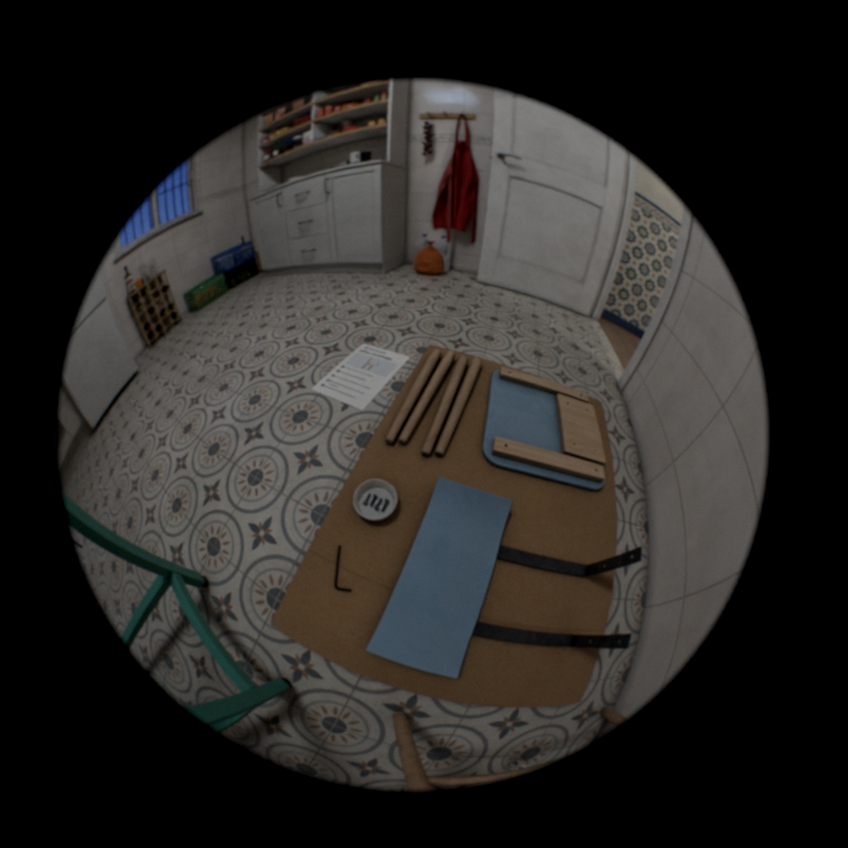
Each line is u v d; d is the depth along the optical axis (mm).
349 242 1381
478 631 358
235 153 703
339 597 402
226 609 344
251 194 1309
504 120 432
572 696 221
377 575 436
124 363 766
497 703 252
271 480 559
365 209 1148
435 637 344
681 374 425
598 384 850
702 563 195
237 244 1685
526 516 515
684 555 271
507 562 452
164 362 969
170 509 464
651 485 516
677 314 411
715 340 239
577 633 329
